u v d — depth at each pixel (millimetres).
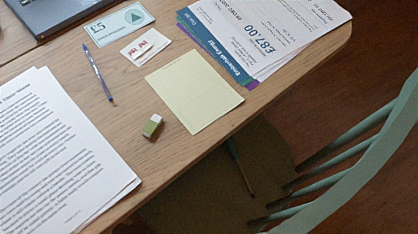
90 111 642
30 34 722
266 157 926
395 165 1416
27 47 706
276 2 780
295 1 783
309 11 771
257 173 904
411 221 1312
